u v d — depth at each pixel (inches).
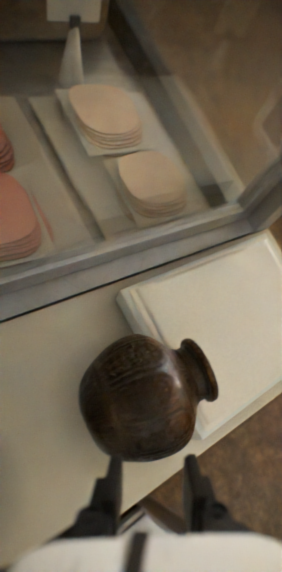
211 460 47.75
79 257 14.17
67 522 12.29
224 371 15.40
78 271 15.25
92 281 15.40
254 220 20.44
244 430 51.40
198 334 15.40
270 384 16.53
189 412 10.61
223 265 17.19
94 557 3.81
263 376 16.27
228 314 16.45
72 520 12.38
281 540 48.75
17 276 12.88
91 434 10.66
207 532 4.98
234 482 48.26
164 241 17.20
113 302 15.54
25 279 13.22
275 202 18.62
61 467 12.72
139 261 16.76
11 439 12.30
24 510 11.85
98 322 14.96
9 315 13.49
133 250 16.18
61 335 14.12
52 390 13.36
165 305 15.11
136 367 10.10
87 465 13.12
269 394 17.77
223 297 16.63
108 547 3.96
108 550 3.92
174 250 17.86
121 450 10.30
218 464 48.02
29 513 11.89
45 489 12.30
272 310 17.75
